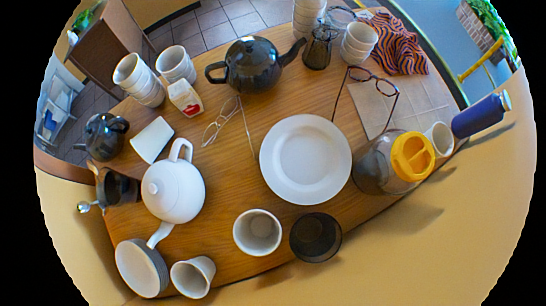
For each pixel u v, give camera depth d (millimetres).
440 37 1444
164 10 1581
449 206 229
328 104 461
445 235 172
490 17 856
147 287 299
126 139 431
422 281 128
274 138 366
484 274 60
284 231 396
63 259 107
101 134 330
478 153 308
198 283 329
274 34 508
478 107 326
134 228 380
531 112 97
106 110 1509
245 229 367
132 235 375
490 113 281
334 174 356
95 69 896
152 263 309
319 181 359
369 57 500
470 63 1407
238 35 1697
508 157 165
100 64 902
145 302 310
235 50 361
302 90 468
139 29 1265
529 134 101
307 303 199
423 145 249
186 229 389
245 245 321
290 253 385
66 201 261
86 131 301
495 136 286
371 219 410
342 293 190
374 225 364
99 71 945
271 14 1773
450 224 185
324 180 357
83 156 1387
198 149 430
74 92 1481
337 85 474
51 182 202
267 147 362
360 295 168
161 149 404
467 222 156
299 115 376
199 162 424
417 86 482
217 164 424
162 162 324
